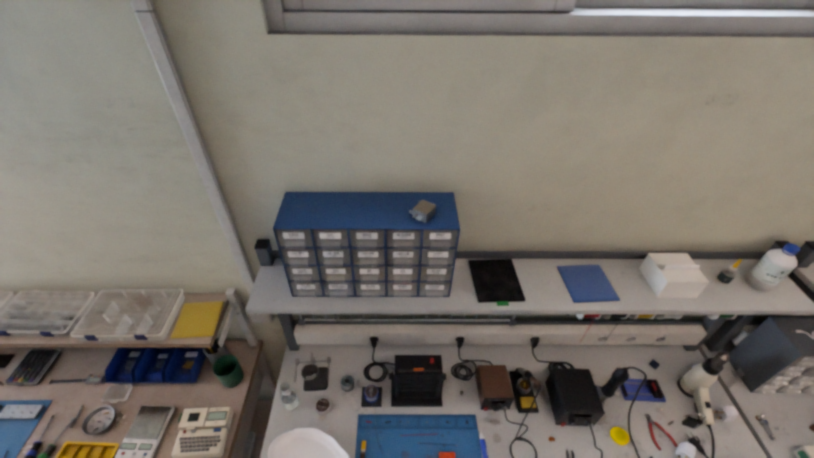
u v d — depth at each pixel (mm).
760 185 1174
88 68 937
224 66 934
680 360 1656
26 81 958
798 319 1466
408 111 1012
